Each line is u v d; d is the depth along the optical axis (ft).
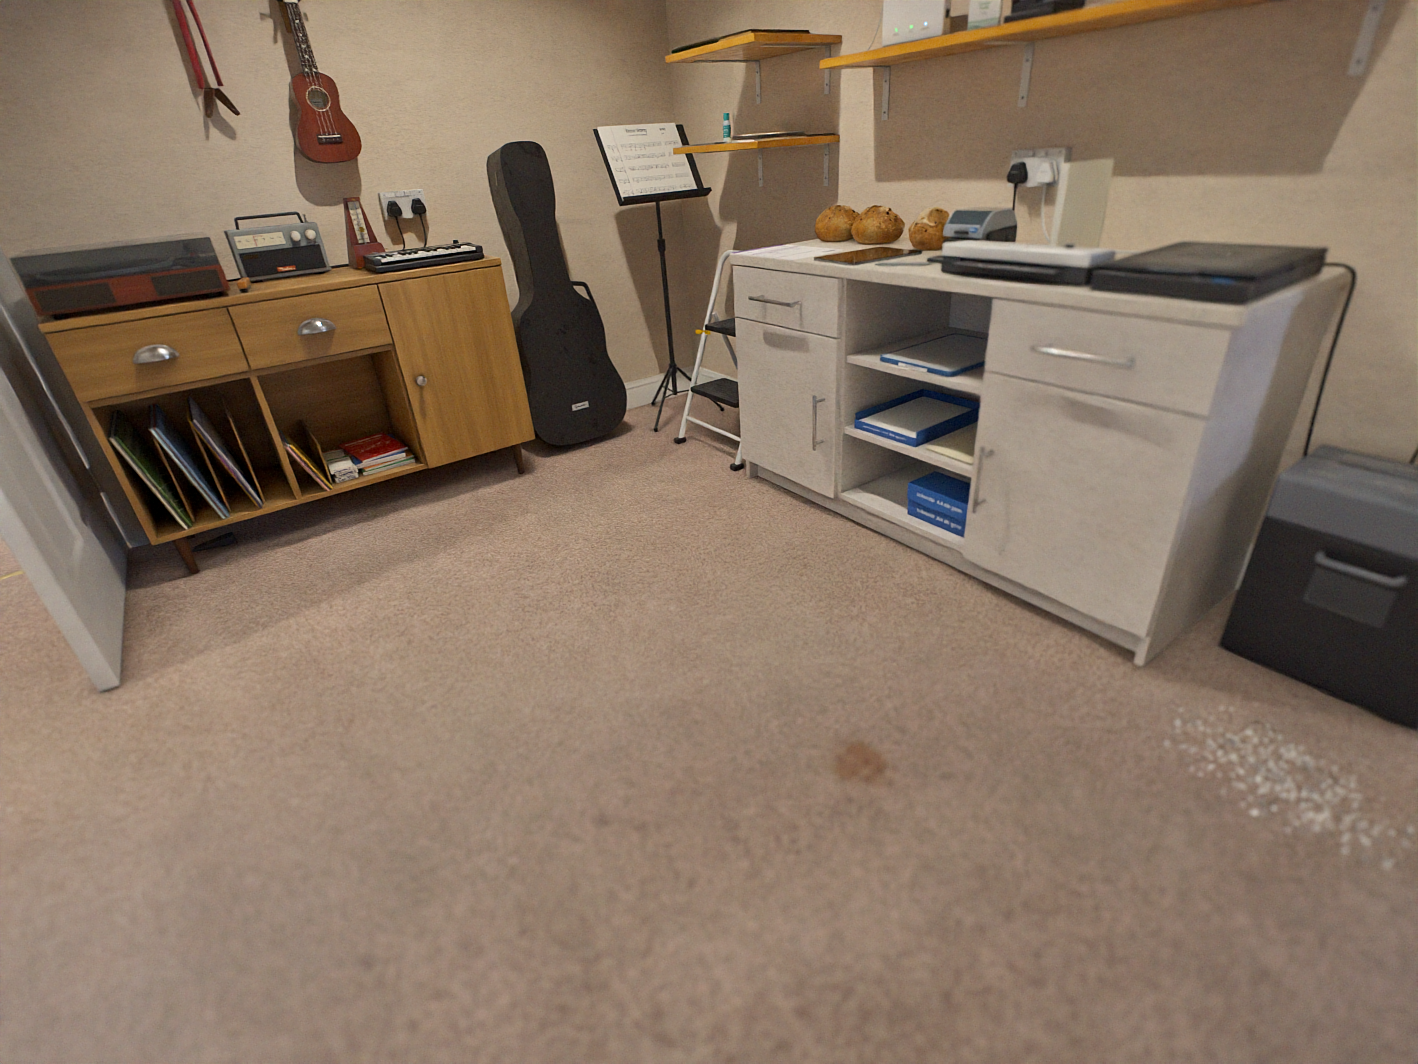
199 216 7.143
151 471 6.727
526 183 8.311
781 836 3.979
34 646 6.182
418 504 8.265
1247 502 5.093
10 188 6.321
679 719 4.852
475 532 7.535
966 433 6.328
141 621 6.424
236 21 6.795
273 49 7.023
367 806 4.368
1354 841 3.716
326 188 7.677
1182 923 3.401
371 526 7.834
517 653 5.627
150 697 5.451
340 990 3.391
